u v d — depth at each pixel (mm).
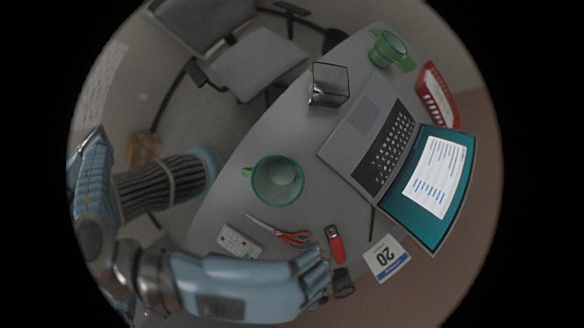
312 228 328
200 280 56
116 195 177
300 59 489
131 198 261
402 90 237
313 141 291
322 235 331
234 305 54
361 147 269
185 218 1233
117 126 449
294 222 328
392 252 258
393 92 231
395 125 248
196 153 822
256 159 307
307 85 268
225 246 345
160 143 1055
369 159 272
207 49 393
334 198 310
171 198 518
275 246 347
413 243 265
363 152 270
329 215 319
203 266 66
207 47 379
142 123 802
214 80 943
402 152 259
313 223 326
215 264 71
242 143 303
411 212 181
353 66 245
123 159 707
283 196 238
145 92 604
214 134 1035
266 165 265
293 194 222
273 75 510
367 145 267
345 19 451
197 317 205
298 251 346
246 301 59
